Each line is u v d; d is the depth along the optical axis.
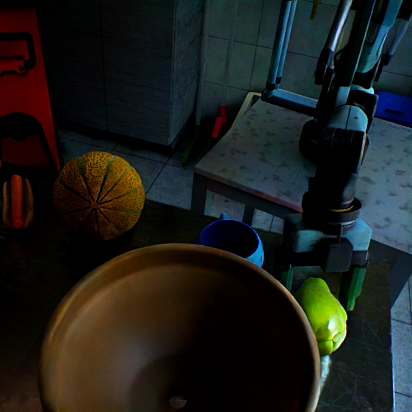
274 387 0.495
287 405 0.458
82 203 0.639
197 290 0.575
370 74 0.910
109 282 0.533
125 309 0.551
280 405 0.469
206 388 0.544
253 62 2.349
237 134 1.098
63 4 1.956
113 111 2.228
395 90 2.234
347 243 0.517
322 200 0.516
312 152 1.026
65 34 2.042
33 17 1.609
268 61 2.323
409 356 1.557
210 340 0.574
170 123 2.195
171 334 0.578
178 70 2.096
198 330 0.579
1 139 1.573
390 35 2.088
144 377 0.547
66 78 2.186
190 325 0.580
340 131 0.492
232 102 2.523
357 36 0.638
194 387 0.544
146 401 0.525
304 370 0.467
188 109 2.457
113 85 2.136
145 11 1.873
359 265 0.565
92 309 0.516
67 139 2.369
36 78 1.537
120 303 0.546
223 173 0.968
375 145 1.122
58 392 0.434
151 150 2.368
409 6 0.677
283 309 0.519
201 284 0.573
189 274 0.571
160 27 1.897
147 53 1.987
